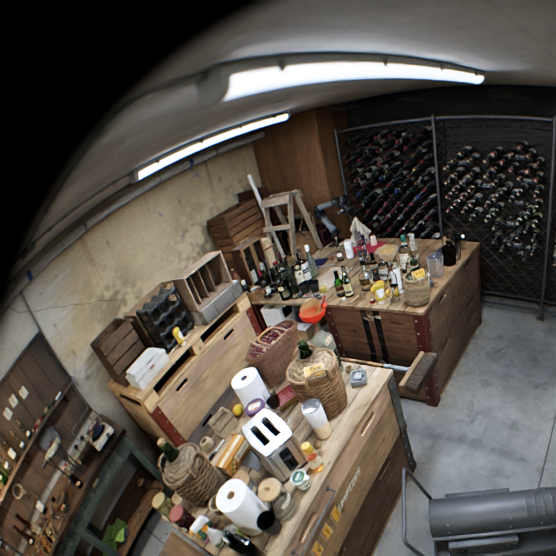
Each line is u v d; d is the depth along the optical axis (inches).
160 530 86.54
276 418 56.36
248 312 98.20
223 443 63.27
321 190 109.55
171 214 77.20
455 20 13.09
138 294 77.67
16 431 40.66
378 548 85.65
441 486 95.94
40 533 46.57
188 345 79.24
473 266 113.49
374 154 107.05
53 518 50.44
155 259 79.09
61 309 49.85
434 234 124.70
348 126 101.37
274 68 13.64
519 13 11.36
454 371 122.63
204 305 81.01
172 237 82.06
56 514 51.30
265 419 57.11
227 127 47.89
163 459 103.86
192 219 86.75
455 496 77.70
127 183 47.13
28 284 34.40
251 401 63.77
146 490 86.49
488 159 96.20
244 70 11.59
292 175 105.21
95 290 60.40
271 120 58.19
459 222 125.49
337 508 60.87
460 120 92.71
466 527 70.15
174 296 80.89
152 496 85.18
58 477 58.98
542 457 100.51
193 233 90.00
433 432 106.96
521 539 75.49
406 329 91.79
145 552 81.41
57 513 51.52
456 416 110.41
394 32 14.71
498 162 98.79
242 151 91.49
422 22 13.00
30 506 46.62
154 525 87.47
